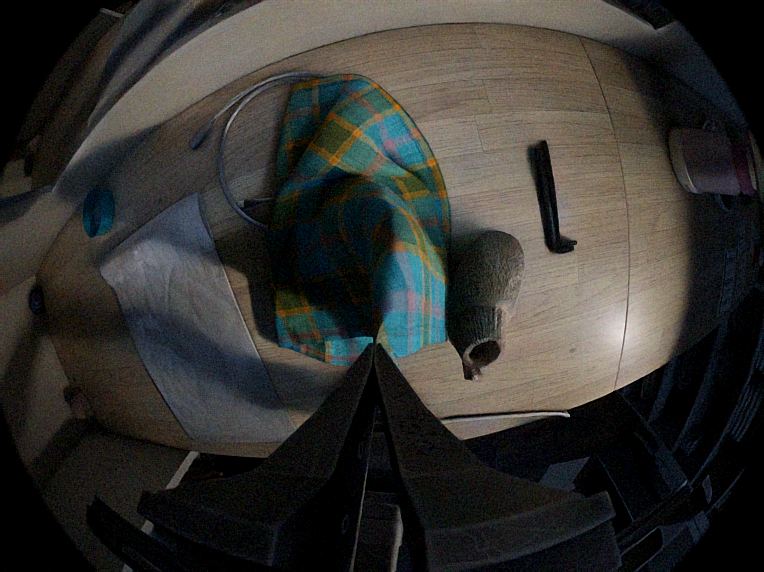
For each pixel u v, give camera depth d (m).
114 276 0.293
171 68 0.149
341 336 0.292
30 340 0.278
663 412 0.965
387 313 0.109
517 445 1.517
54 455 0.224
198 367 0.339
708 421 0.584
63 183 0.175
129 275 0.299
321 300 0.278
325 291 0.272
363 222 0.189
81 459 0.308
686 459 0.596
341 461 0.053
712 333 0.744
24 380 0.203
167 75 0.156
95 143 0.170
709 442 0.525
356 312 0.270
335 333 0.292
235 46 0.169
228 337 0.320
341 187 0.218
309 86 0.224
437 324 0.218
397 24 0.204
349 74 0.224
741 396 0.266
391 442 0.059
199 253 0.286
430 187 0.263
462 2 0.163
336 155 0.216
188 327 0.320
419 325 0.149
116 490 0.264
